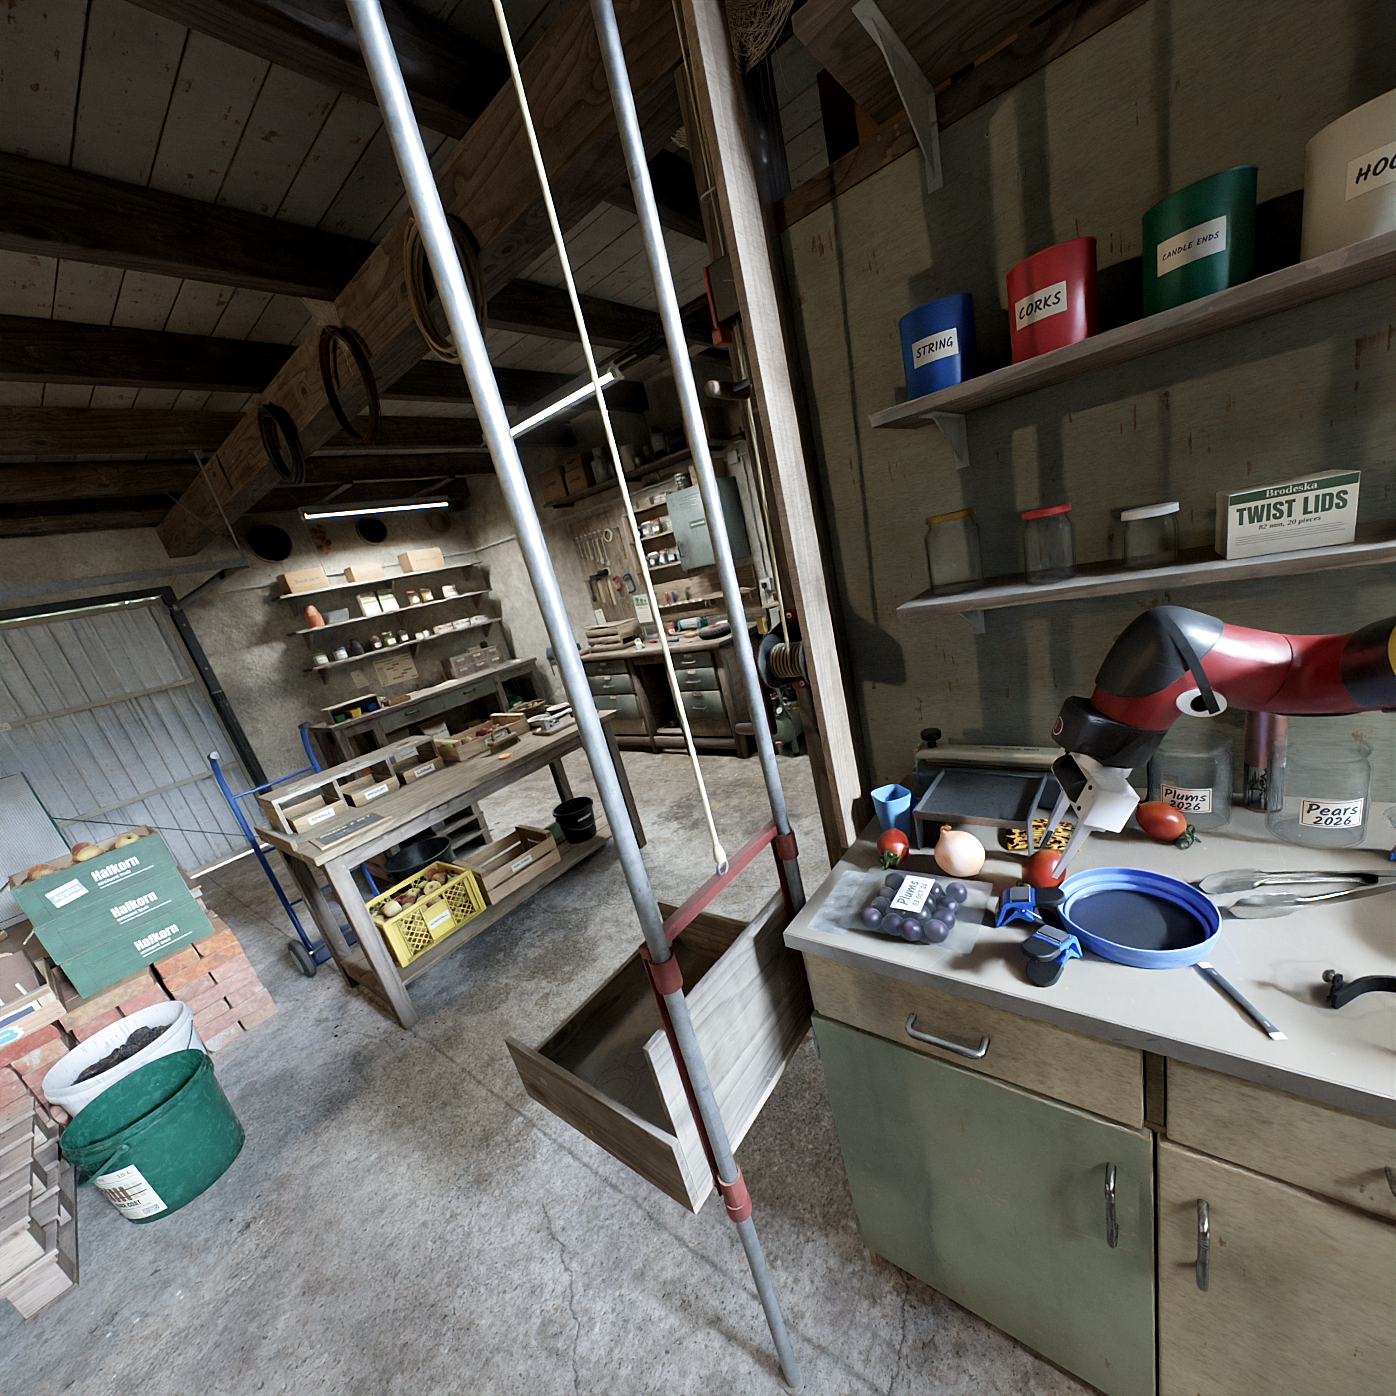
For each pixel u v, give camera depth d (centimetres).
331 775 238.1
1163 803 91.8
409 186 51.9
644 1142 88.7
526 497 60.1
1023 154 87.2
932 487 111.6
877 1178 104.2
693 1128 86.9
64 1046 202.2
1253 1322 70.0
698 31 76.1
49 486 310.4
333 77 117.3
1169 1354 79.5
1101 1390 90.2
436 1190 156.3
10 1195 154.1
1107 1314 83.5
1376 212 60.3
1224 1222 67.4
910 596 121.8
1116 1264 79.2
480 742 276.6
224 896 392.4
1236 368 82.5
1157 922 77.0
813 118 190.1
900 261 101.2
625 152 73.3
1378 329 74.0
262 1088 208.8
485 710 619.8
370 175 169.1
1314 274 61.7
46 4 109.3
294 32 107.8
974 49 84.0
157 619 430.3
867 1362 105.5
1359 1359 63.9
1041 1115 77.3
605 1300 123.7
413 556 545.6
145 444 277.6
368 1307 133.0
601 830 316.8
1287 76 71.0
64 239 142.8
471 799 241.7
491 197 141.0
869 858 107.6
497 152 135.3
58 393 245.4
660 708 476.3
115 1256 159.7
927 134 90.6
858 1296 114.6
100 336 206.8
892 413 90.7
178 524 386.9
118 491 330.7
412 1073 198.8
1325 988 63.5
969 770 117.1
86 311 198.0
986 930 83.5
